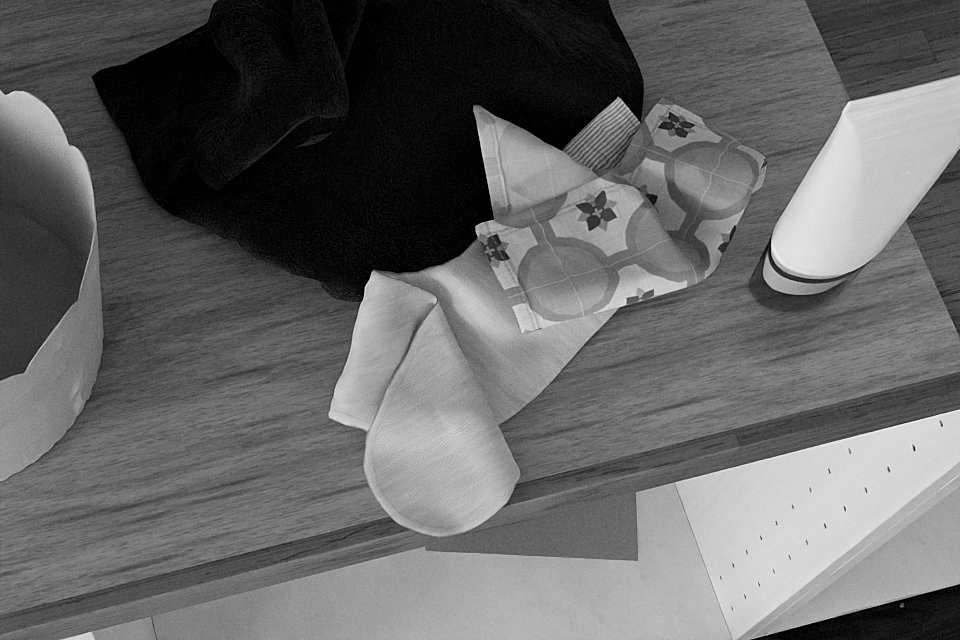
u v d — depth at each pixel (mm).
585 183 801
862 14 865
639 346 789
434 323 779
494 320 784
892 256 806
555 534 1592
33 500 761
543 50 811
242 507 759
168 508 759
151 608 762
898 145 649
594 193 797
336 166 797
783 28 861
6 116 734
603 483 764
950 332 790
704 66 852
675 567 1580
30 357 786
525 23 813
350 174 798
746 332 791
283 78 755
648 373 783
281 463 767
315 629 1560
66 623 747
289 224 786
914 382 779
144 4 872
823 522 1254
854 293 799
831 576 1322
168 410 778
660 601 1567
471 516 753
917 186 683
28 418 711
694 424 772
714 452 768
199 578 746
